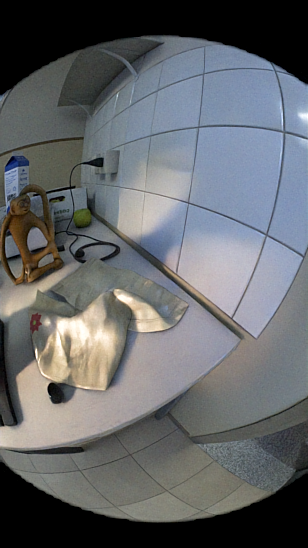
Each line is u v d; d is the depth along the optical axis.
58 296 0.261
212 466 0.411
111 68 0.189
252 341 0.232
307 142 0.077
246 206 0.189
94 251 0.410
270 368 0.205
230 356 0.280
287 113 0.070
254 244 0.197
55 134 0.599
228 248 0.235
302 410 0.132
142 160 0.337
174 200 0.299
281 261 0.170
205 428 0.432
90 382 0.148
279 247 0.167
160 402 0.147
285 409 0.170
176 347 0.212
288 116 0.073
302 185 0.113
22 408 0.092
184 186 0.267
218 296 0.276
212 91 0.125
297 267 0.152
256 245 0.195
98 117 0.488
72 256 0.379
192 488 0.278
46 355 0.156
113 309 0.215
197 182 0.241
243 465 0.366
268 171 0.142
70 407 0.120
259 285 0.206
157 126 0.255
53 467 0.245
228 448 0.506
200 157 0.216
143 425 0.658
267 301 0.199
